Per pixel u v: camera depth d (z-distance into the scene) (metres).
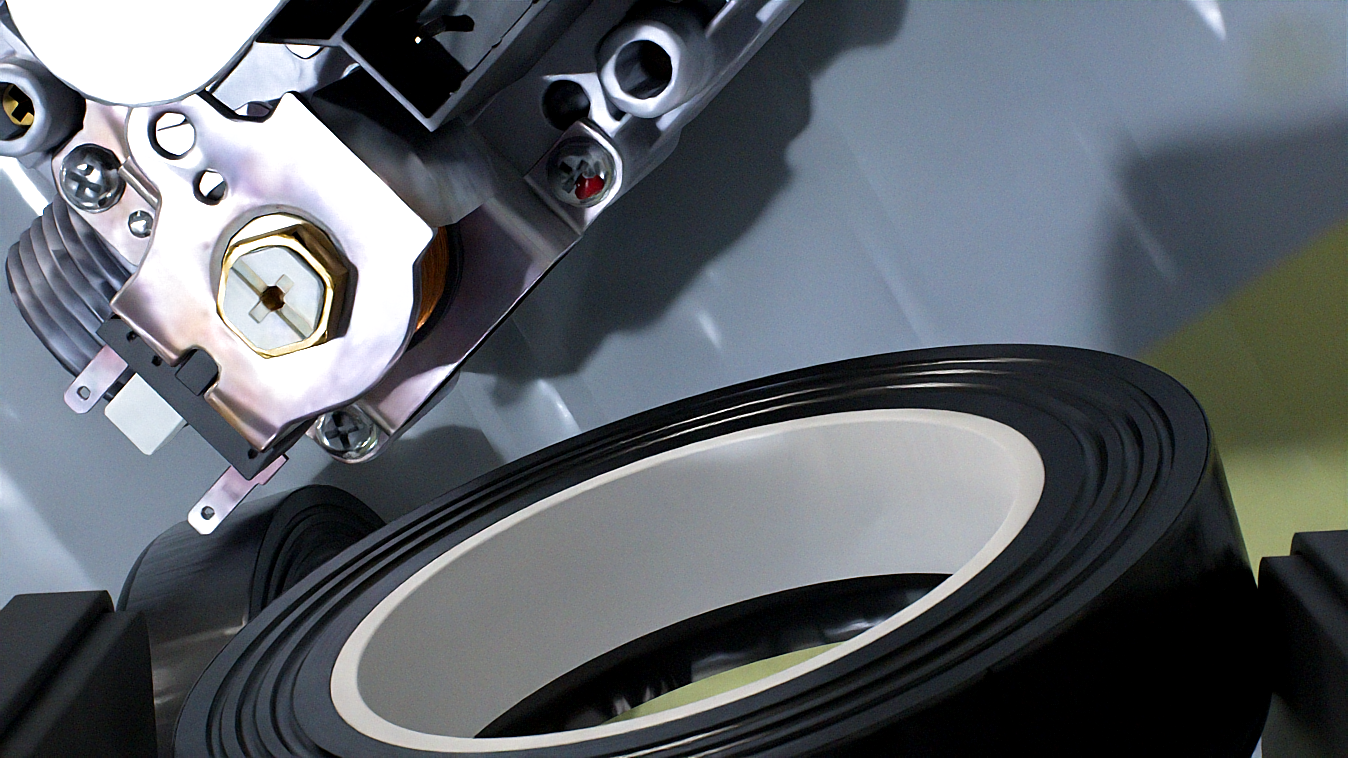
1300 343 0.345
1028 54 0.344
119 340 0.303
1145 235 0.346
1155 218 0.345
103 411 0.373
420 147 0.294
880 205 0.350
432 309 0.309
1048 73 0.344
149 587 0.328
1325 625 0.179
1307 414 0.346
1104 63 0.343
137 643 0.197
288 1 0.280
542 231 0.311
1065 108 0.344
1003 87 0.345
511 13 0.294
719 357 0.357
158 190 0.295
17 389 0.374
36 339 0.373
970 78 0.346
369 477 0.368
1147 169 0.344
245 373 0.297
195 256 0.296
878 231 0.351
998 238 0.349
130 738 0.193
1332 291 0.343
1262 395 0.347
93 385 0.315
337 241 0.293
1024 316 0.350
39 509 0.377
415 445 0.366
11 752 0.166
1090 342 0.349
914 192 0.349
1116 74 0.343
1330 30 0.337
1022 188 0.347
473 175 0.301
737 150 0.352
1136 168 0.344
